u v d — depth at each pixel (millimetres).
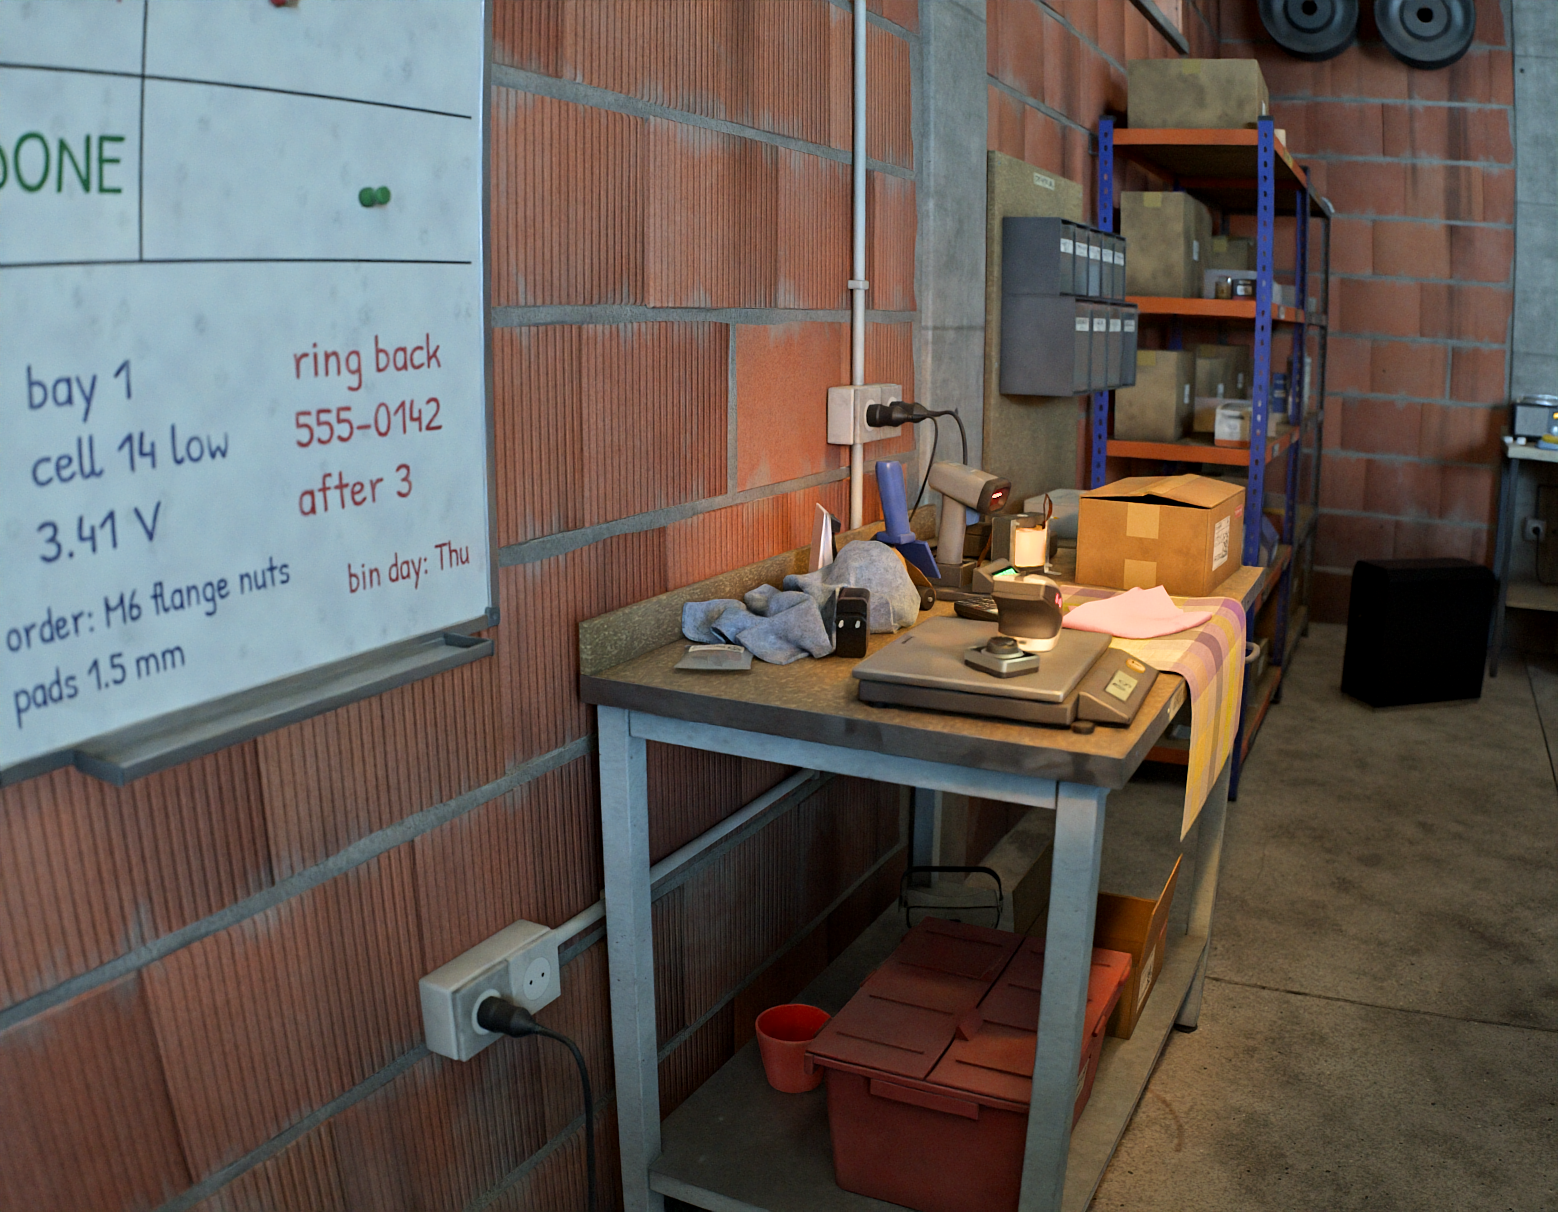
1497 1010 2205
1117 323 2888
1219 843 2138
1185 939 2175
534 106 1291
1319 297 5054
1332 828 3147
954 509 1813
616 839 1473
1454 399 4873
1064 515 2681
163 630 946
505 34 1233
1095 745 1195
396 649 1184
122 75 835
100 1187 919
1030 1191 1311
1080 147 3138
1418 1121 1887
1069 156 3053
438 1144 1324
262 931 1082
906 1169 1465
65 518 854
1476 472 4885
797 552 1846
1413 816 3201
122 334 878
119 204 856
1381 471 5075
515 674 1382
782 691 1371
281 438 1035
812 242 1883
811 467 1960
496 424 1307
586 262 1408
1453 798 3315
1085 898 1220
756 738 1364
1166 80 3126
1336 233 4965
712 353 1672
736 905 1894
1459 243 4733
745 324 1737
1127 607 1625
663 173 1518
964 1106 1385
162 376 917
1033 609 1345
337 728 1152
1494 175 4603
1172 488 1900
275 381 1021
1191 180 4047
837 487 2054
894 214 2140
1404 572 4010
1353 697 4210
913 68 2150
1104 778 1173
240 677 1022
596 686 1423
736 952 1911
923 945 1723
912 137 2176
